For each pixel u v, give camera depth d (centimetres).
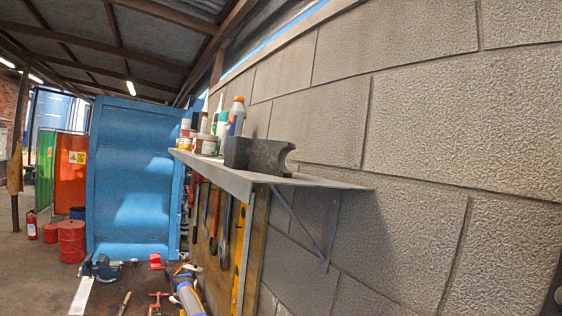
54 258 218.6
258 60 86.0
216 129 99.6
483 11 23.1
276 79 73.2
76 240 229.0
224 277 92.5
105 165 219.9
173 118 261.7
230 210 87.9
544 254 16.7
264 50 81.7
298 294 52.9
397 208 34.4
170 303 111.3
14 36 175.9
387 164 36.9
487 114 23.8
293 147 35.7
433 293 27.3
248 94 92.6
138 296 108.7
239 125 74.1
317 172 51.7
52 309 143.5
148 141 245.5
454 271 25.8
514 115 20.9
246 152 36.9
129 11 148.9
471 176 25.4
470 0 24.5
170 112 255.2
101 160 216.6
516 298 18.3
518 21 19.3
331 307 43.5
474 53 25.2
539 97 18.3
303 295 51.3
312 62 57.3
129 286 114.8
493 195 23.0
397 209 34.3
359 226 40.4
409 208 32.6
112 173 225.4
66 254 219.7
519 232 19.5
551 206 17.1
